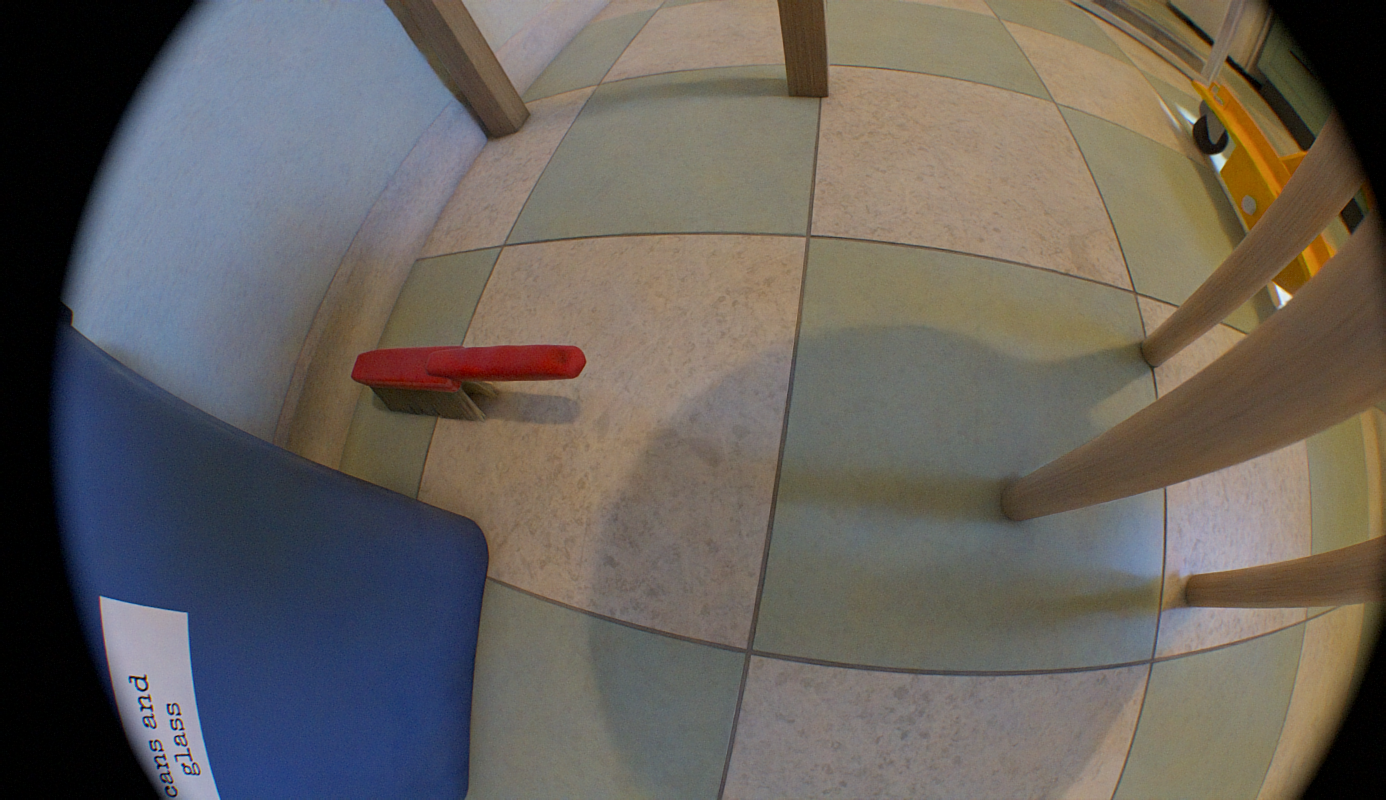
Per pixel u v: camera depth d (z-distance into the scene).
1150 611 0.200
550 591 0.283
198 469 0.081
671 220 0.364
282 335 0.276
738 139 0.388
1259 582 0.117
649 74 0.467
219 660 0.074
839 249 0.327
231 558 0.094
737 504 0.281
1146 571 0.210
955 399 0.276
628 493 0.295
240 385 0.232
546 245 0.385
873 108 0.378
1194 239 0.271
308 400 0.314
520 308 0.365
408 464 0.339
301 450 0.308
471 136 0.459
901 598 0.245
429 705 0.214
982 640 0.227
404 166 0.374
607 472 0.302
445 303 0.391
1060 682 0.204
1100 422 0.250
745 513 0.278
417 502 0.260
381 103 0.307
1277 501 0.180
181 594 0.062
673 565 0.276
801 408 0.293
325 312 0.321
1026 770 0.188
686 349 0.321
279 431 0.281
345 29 0.205
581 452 0.311
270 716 0.092
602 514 0.294
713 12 0.522
